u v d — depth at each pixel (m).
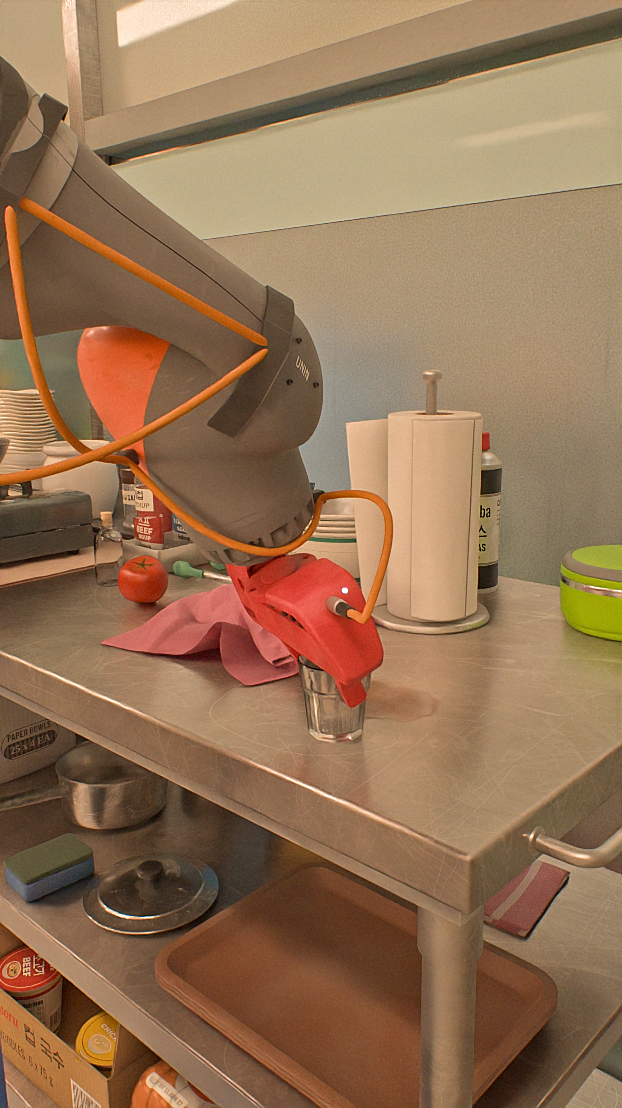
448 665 0.914
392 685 0.863
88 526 1.396
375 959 1.009
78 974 1.044
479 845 0.588
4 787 1.444
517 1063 0.878
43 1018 1.303
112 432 0.635
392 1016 0.923
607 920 1.093
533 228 4.764
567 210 4.619
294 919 1.081
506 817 0.621
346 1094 0.828
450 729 0.763
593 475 2.446
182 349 0.537
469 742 0.738
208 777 0.753
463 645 0.974
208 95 1.494
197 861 1.212
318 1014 0.927
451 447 0.978
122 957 1.038
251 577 0.724
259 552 0.641
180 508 0.626
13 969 1.314
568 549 4.285
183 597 1.174
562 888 1.157
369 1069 0.856
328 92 1.351
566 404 4.125
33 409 1.865
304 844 0.699
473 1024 0.661
